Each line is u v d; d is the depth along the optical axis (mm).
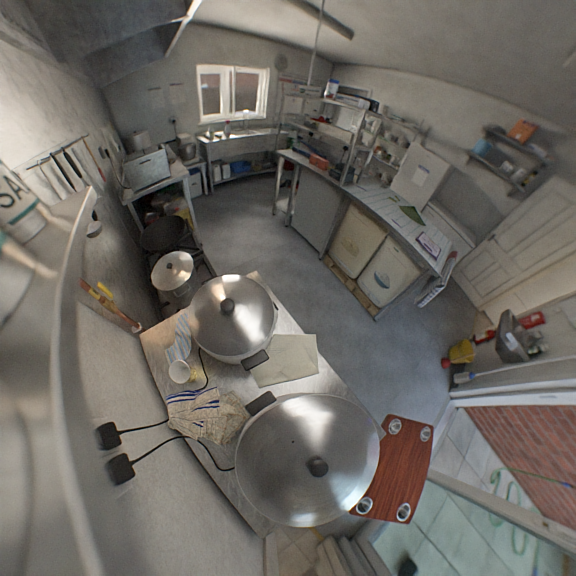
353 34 812
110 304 424
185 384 524
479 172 1292
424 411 1195
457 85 917
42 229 113
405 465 521
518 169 867
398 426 655
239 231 2125
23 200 84
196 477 329
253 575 155
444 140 1445
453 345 1613
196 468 366
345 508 213
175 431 436
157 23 309
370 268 1504
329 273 1941
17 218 82
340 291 1836
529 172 818
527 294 1265
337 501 220
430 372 1423
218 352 442
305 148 1637
